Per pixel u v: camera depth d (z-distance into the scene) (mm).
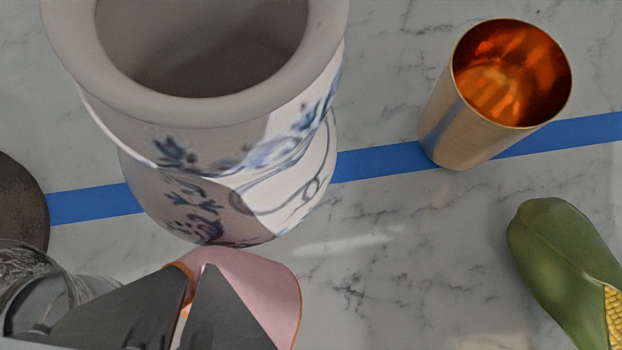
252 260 293
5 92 418
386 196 414
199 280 207
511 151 432
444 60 453
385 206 411
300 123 213
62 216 392
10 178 389
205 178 227
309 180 303
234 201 277
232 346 163
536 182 425
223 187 257
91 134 412
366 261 398
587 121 444
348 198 411
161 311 172
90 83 178
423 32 460
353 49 450
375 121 432
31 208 384
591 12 477
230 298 189
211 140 200
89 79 177
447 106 337
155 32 284
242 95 181
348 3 195
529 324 392
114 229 392
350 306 387
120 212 396
